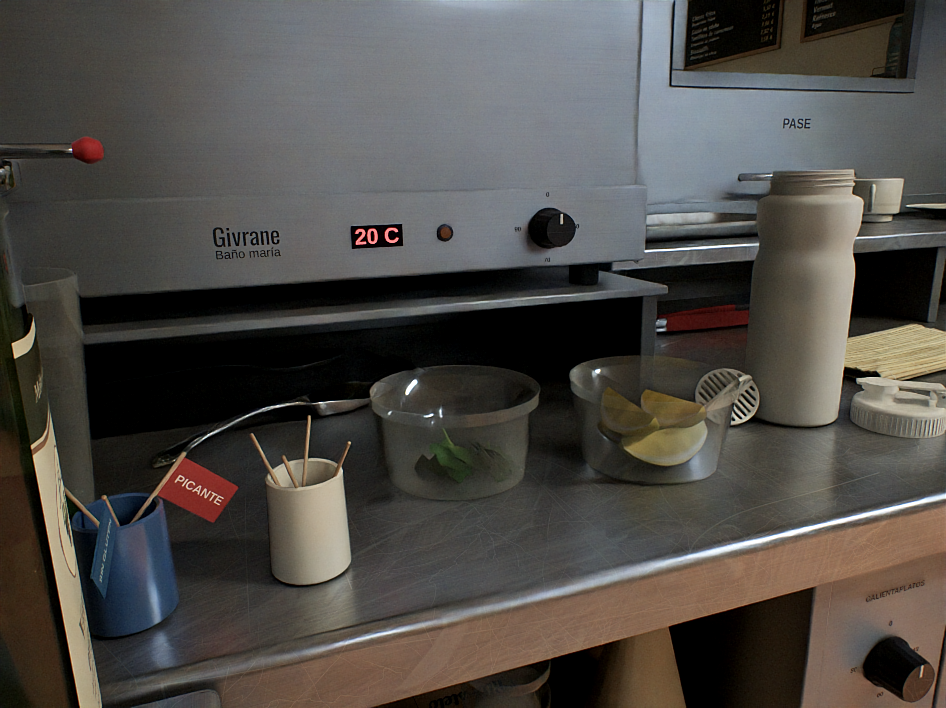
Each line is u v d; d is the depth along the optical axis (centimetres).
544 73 55.3
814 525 39.3
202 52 46.8
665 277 109.2
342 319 51.7
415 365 74.4
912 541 42.1
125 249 46.8
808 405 53.1
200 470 33.5
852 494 42.6
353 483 45.7
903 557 42.2
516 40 53.9
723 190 105.7
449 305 54.4
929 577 48.0
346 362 76.3
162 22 45.6
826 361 52.3
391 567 35.7
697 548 37.0
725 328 89.0
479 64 53.3
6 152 40.6
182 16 45.9
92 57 44.7
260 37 47.8
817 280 50.8
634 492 43.5
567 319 75.0
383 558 36.5
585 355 72.0
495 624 32.8
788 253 51.6
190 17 46.1
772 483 44.4
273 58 48.3
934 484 43.7
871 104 111.7
